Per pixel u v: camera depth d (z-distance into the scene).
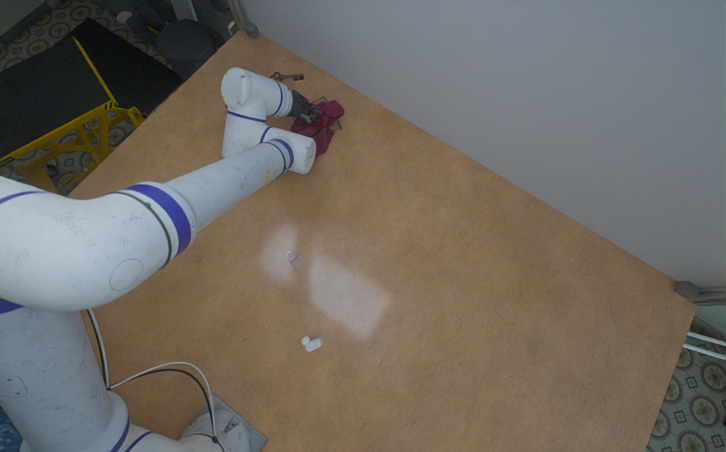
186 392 0.909
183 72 1.982
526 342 0.961
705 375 1.744
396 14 0.824
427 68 0.912
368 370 0.932
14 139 1.388
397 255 1.031
